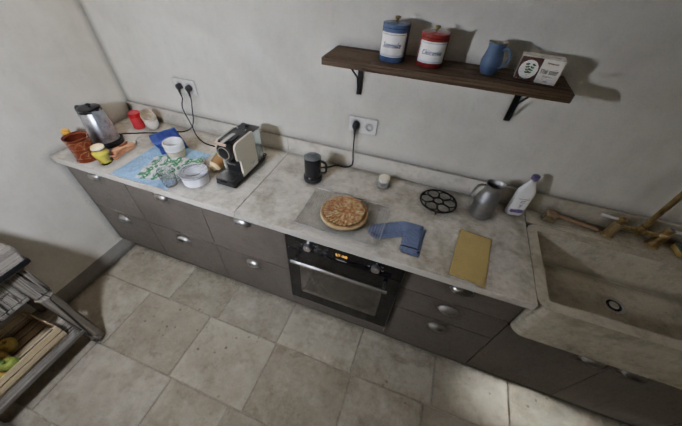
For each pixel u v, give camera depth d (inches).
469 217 55.31
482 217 54.44
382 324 64.23
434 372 69.11
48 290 56.93
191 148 69.42
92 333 68.89
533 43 41.02
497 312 48.97
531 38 40.73
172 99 72.52
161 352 70.22
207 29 56.82
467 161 56.18
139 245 93.44
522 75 39.94
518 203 53.87
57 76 62.78
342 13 46.85
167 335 73.19
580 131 46.18
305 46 52.39
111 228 84.31
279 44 53.81
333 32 49.20
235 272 75.54
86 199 75.51
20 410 60.98
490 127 50.54
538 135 48.71
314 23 49.31
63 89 64.42
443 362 70.70
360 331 75.54
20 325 65.34
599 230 53.93
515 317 48.49
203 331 74.20
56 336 63.20
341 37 49.29
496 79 40.26
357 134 60.71
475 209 54.38
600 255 52.17
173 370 67.44
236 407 62.62
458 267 46.61
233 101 66.29
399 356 71.37
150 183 59.43
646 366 42.71
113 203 73.55
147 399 63.14
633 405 53.08
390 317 62.82
